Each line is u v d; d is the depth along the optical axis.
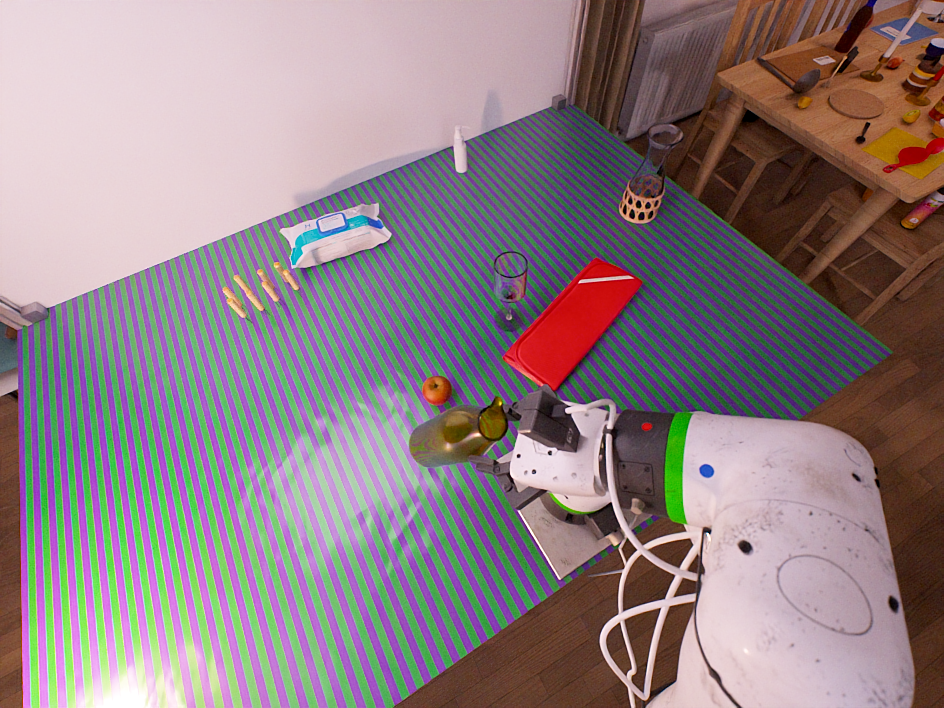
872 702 0.202
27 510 0.906
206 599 0.806
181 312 1.157
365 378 1.029
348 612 0.785
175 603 0.805
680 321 1.069
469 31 1.209
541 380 0.976
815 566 0.243
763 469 0.313
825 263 1.782
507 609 0.776
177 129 1.029
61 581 0.833
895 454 1.677
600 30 1.838
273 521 0.872
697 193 2.230
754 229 2.306
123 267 1.209
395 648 0.754
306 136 1.196
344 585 0.807
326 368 1.048
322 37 1.040
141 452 0.960
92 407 1.023
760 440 0.334
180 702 0.729
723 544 0.288
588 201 1.301
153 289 1.203
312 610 0.789
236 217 1.268
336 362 1.055
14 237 1.024
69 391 1.049
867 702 0.202
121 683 0.746
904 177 1.407
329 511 0.877
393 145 1.355
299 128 1.171
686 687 0.307
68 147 0.950
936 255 1.552
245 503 0.893
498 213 1.293
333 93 1.148
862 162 1.452
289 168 1.239
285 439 0.960
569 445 0.413
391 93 1.228
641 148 2.694
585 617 1.453
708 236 1.207
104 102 0.924
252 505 0.890
